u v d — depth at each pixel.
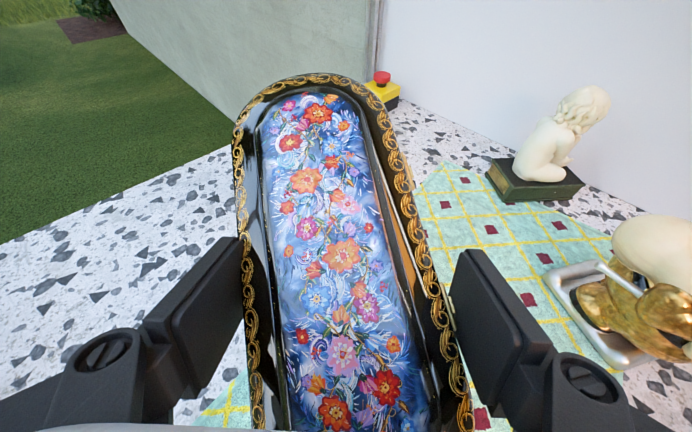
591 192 0.463
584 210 0.435
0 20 3.762
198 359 0.069
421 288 0.087
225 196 0.444
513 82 0.475
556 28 0.395
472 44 0.490
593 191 0.464
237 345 0.296
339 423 0.075
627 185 0.435
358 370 0.078
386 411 0.075
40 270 0.351
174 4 1.728
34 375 0.274
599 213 0.431
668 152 0.380
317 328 0.082
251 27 1.185
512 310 0.065
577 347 0.296
